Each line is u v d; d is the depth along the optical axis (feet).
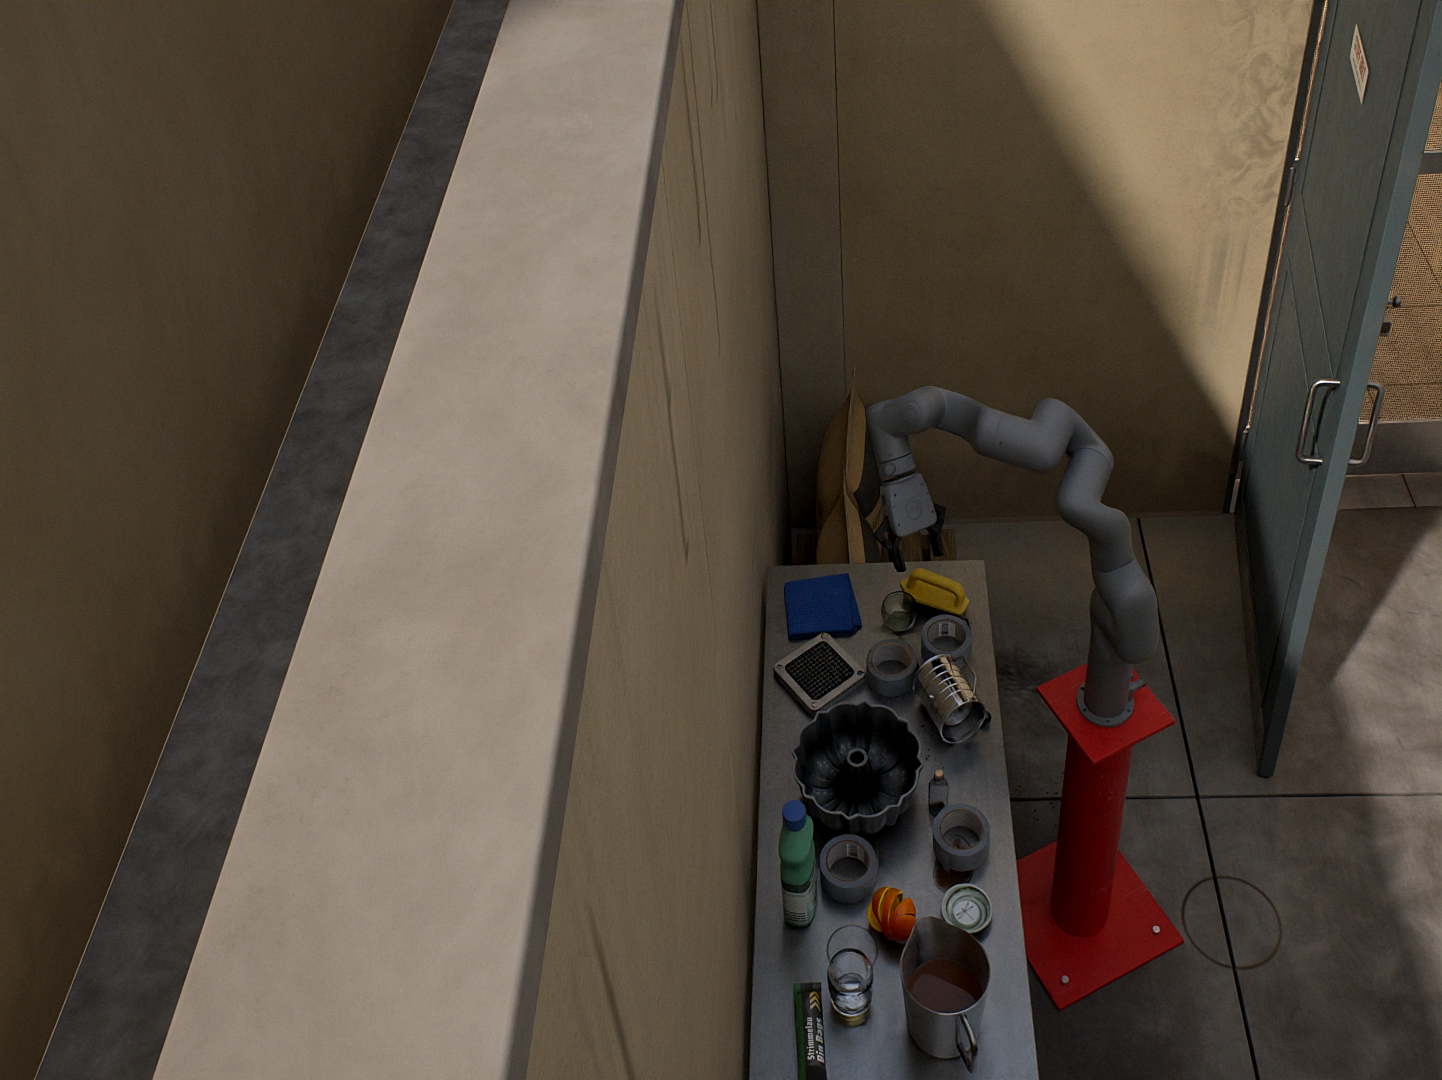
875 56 12.075
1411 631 13.614
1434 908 11.650
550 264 4.572
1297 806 12.421
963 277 13.346
